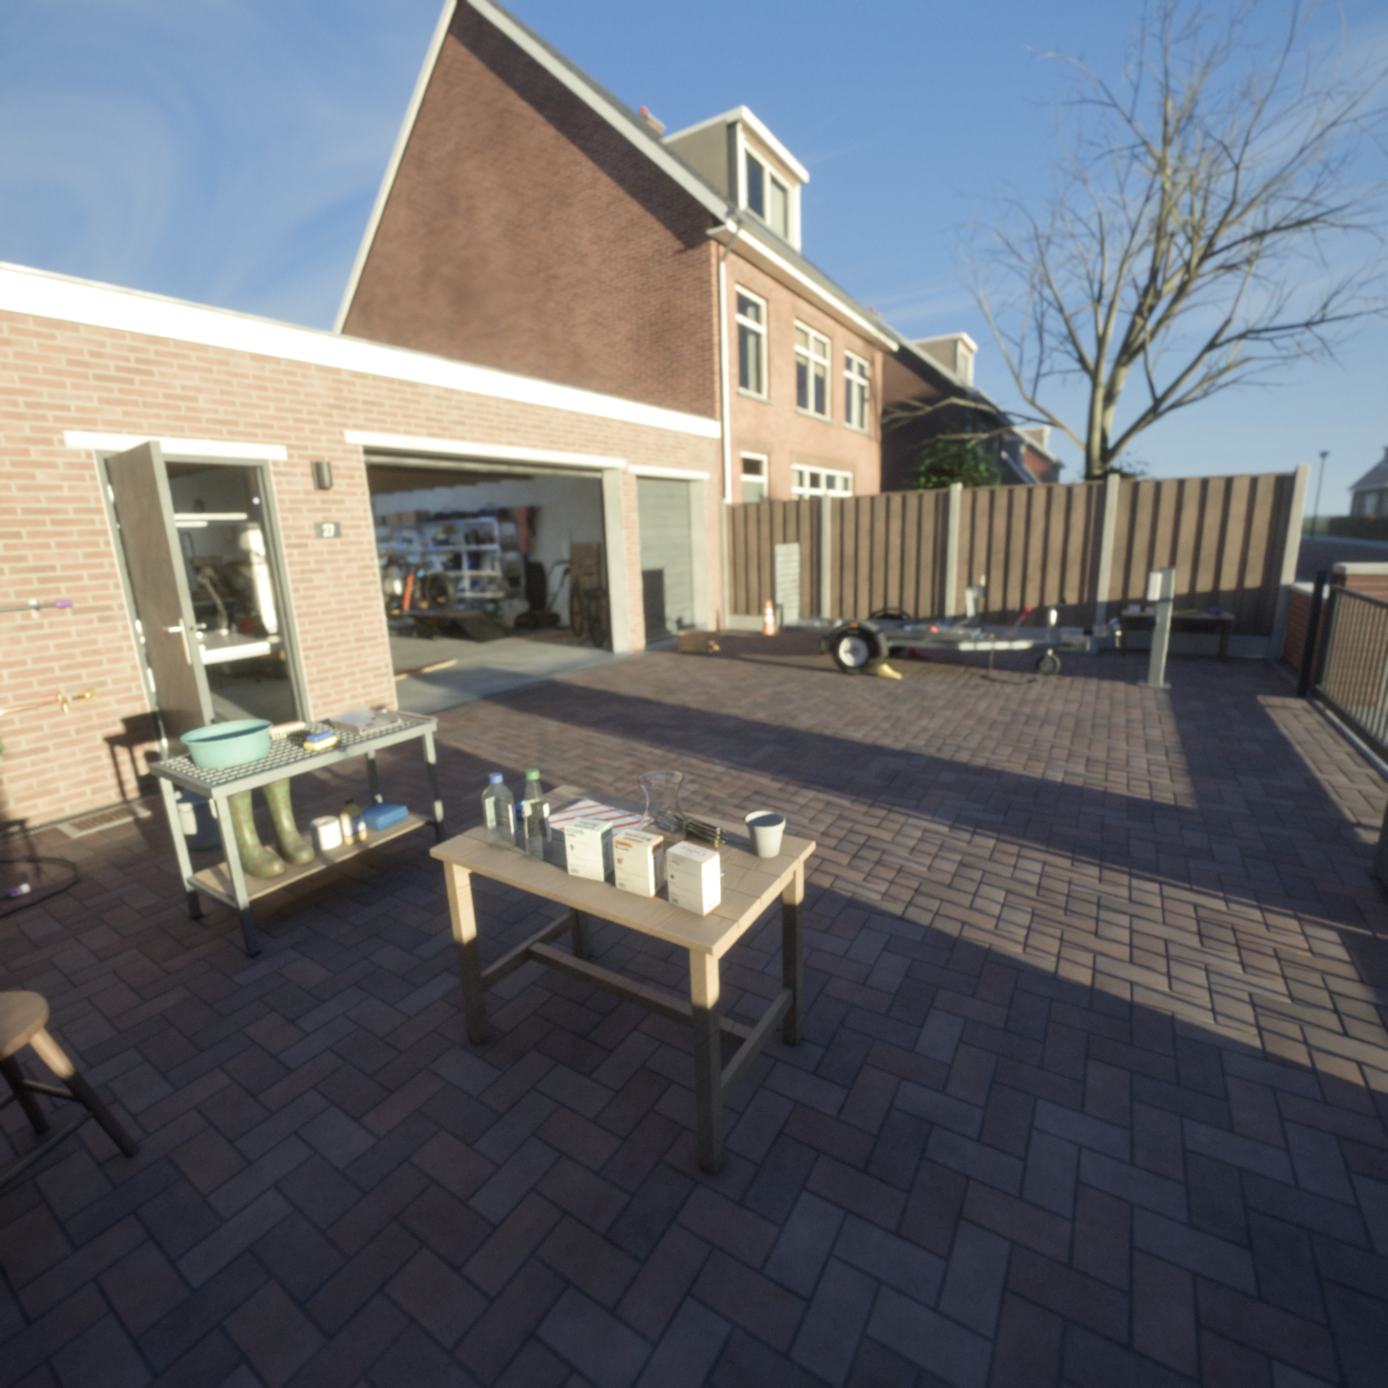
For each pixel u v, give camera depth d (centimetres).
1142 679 593.2
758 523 938.6
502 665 777.4
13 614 349.1
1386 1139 149.0
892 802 351.5
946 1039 187.8
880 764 408.2
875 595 869.3
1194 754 402.4
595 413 719.9
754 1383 111.7
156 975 228.3
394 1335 120.5
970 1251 131.4
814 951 230.2
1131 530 706.7
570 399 686.1
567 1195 146.8
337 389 485.8
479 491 1182.2
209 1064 187.5
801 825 328.9
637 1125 164.5
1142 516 697.3
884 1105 167.0
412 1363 116.0
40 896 284.1
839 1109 166.7
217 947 244.0
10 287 333.1
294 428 463.1
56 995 218.9
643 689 629.7
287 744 269.4
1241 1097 163.2
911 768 399.5
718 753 440.5
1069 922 240.0
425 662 816.9
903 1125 161.0
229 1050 192.8
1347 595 446.3
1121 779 368.9
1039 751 419.5
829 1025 195.3
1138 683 575.2
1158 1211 137.0
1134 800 340.9
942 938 234.3
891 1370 112.6
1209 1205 137.4
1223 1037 182.7
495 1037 195.6
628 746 463.0
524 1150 158.3
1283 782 354.5
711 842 173.8
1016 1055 180.8
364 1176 152.5
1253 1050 177.5
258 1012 208.7
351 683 516.6
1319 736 424.4
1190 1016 191.6
